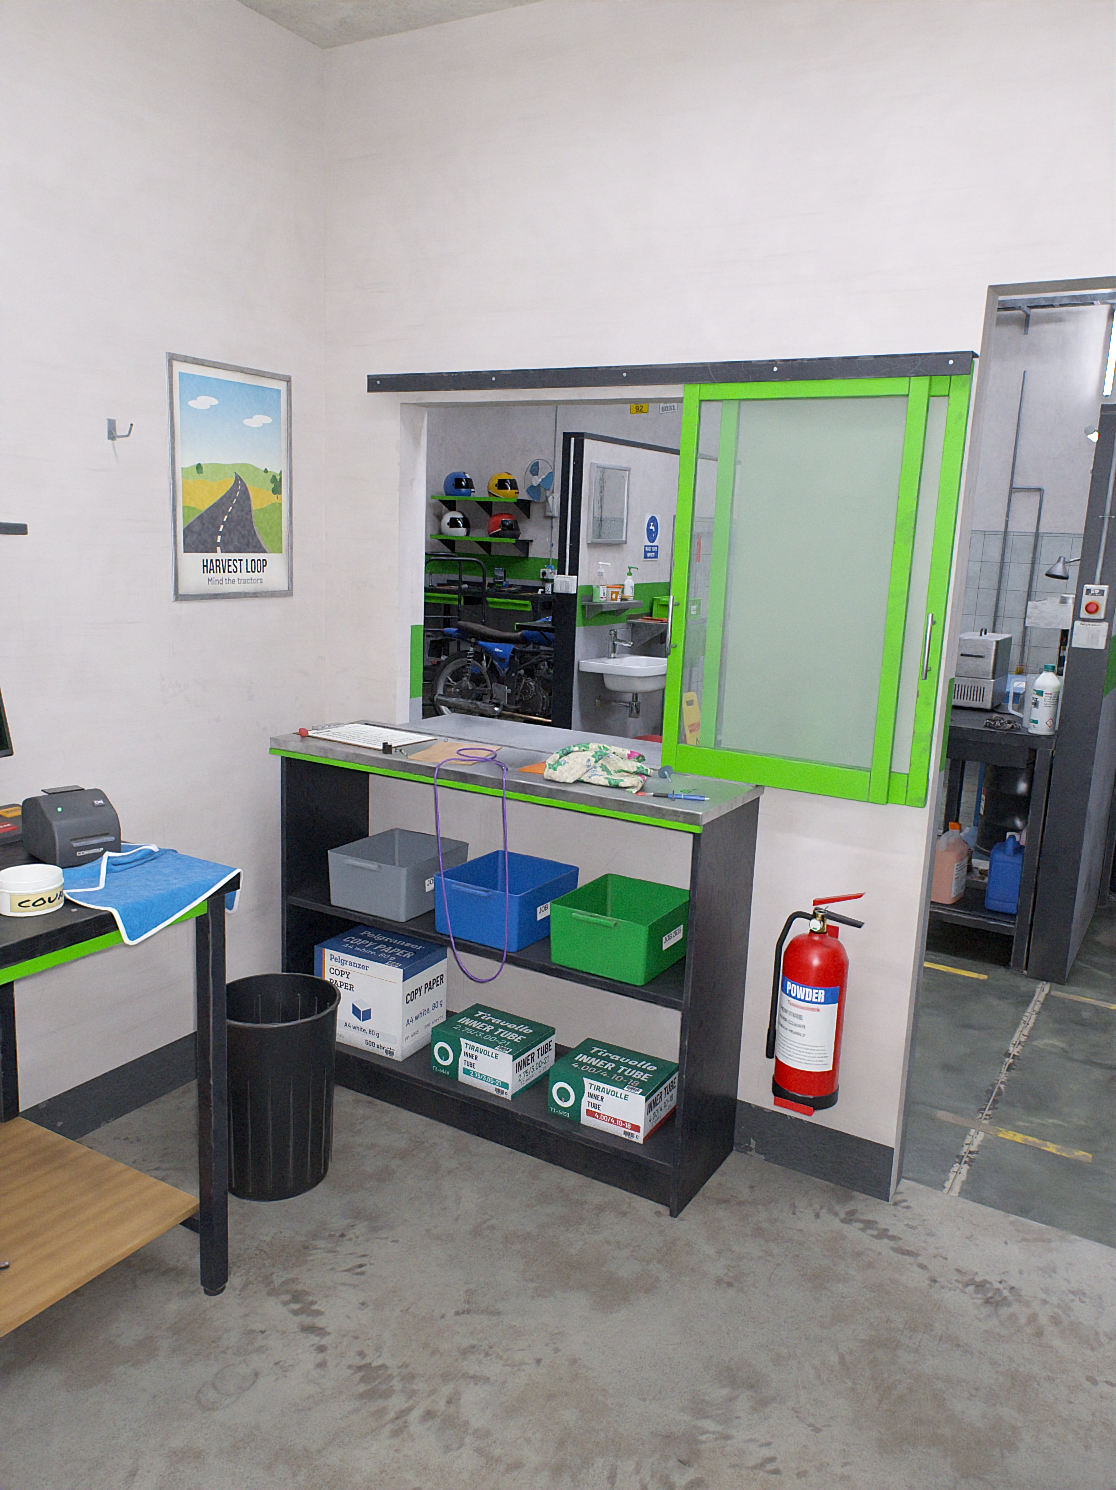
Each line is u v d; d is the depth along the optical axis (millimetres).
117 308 2613
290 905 3112
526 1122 2783
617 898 2908
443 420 10779
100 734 2721
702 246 2597
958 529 2402
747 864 2699
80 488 2589
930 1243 2551
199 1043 2192
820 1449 1971
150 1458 1898
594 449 5725
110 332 2605
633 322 2709
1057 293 8030
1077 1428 2049
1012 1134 3033
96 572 2653
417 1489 1856
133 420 2686
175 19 2652
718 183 2559
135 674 2785
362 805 3321
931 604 2418
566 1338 2204
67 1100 2784
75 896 1952
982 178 2287
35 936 1778
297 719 3294
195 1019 3109
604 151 2686
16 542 2473
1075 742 3933
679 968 2696
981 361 2356
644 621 6255
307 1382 2070
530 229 2814
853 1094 2705
